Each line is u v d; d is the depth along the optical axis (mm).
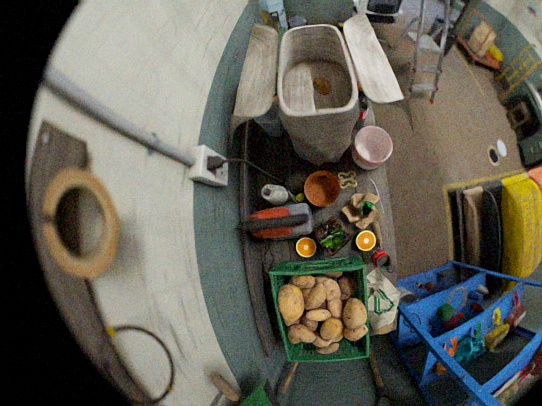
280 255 620
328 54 497
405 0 2512
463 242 1227
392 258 603
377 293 568
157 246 194
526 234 548
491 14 1076
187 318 195
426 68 1350
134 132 153
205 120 388
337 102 480
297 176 690
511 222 683
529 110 1242
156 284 161
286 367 530
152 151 208
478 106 1727
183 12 200
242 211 545
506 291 593
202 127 376
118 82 107
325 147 501
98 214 85
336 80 500
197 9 244
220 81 451
